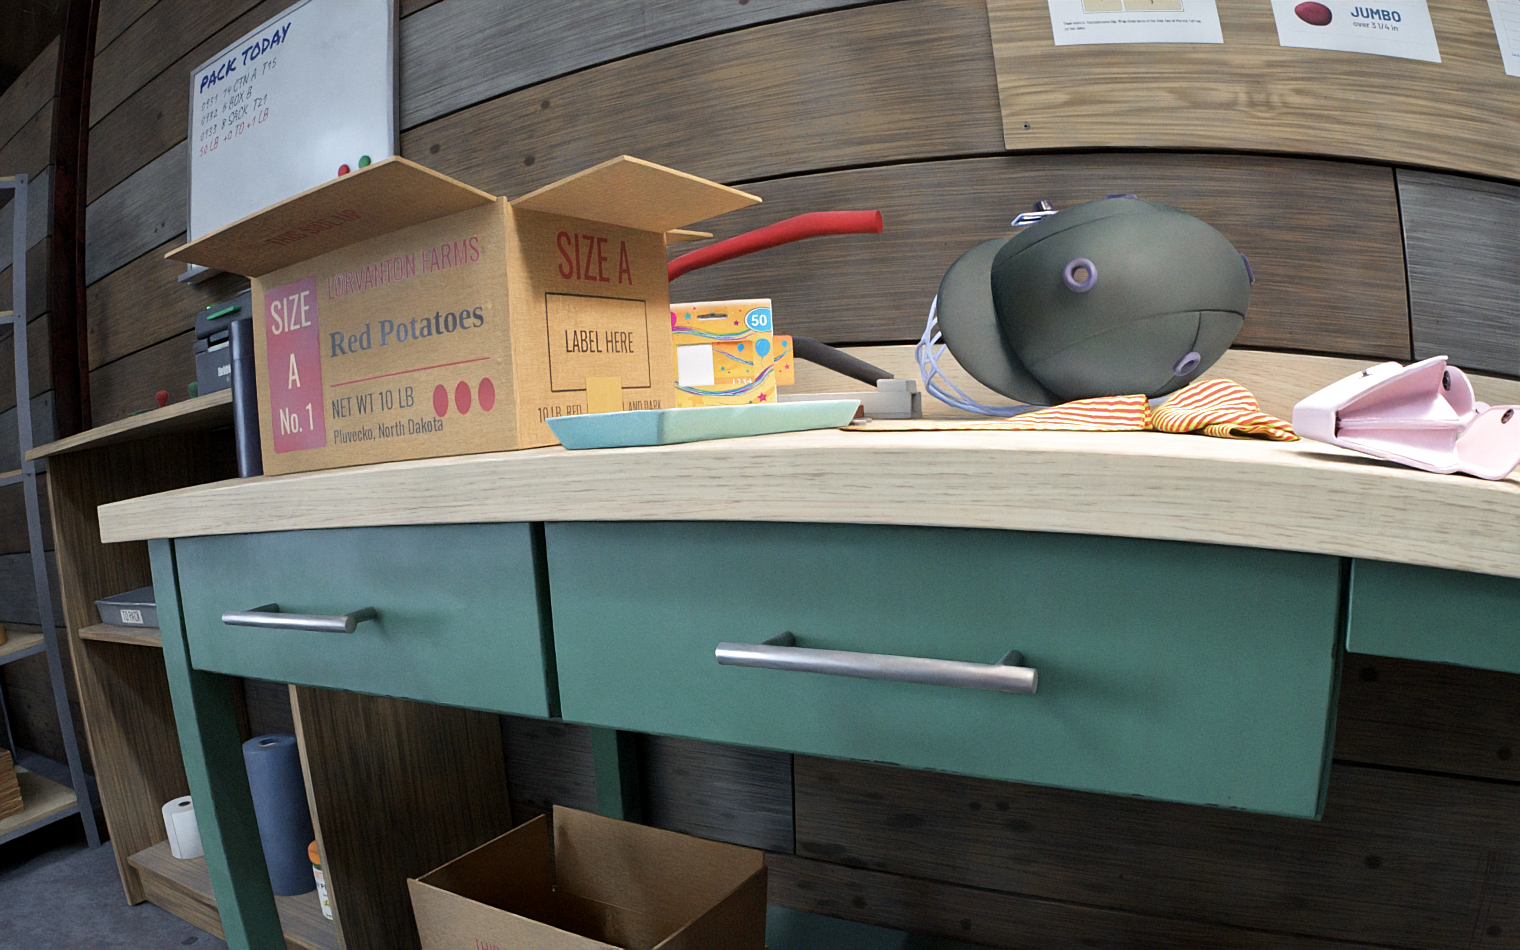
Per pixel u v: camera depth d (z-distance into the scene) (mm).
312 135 1624
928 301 1193
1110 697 478
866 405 1090
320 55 1561
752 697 588
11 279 2492
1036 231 818
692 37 1228
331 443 786
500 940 965
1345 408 379
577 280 727
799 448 486
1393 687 1010
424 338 709
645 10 1245
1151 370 817
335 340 754
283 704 2132
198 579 862
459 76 1442
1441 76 724
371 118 1540
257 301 789
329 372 767
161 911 1964
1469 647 369
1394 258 862
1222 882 1195
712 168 1283
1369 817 1064
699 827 1618
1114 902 1286
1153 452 399
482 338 684
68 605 1777
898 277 1203
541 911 1215
